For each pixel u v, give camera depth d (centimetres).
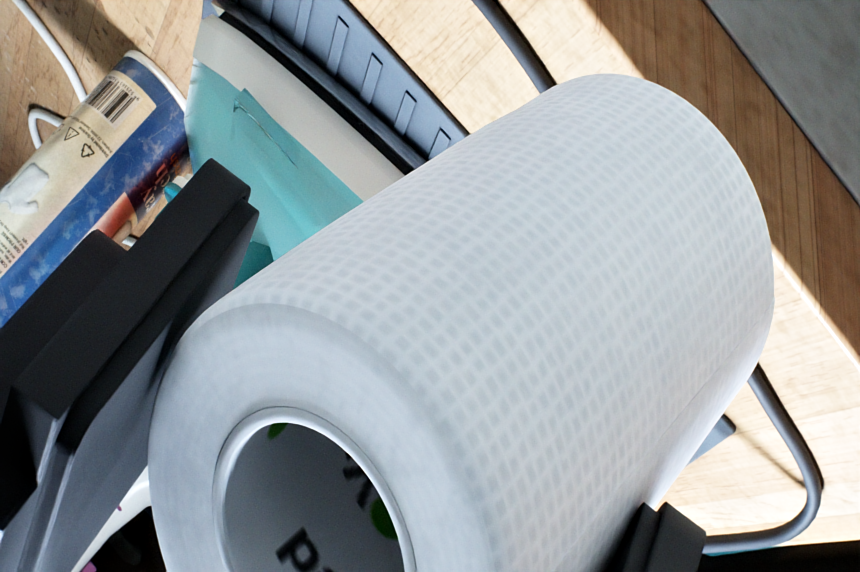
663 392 16.2
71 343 13.8
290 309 13.8
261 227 66.4
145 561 237.7
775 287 52.4
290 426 15.7
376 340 13.4
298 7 66.1
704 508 68.4
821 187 52.3
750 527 66.1
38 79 106.2
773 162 51.8
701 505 68.5
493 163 16.5
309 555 15.9
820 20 53.3
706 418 17.7
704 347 17.2
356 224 15.2
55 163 83.2
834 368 52.9
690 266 17.1
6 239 81.3
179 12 77.9
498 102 58.8
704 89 51.4
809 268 51.6
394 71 63.1
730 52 51.9
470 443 13.3
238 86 68.3
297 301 13.8
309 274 14.1
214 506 15.0
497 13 54.0
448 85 61.0
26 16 96.4
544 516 13.9
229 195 15.9
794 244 51.5
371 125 66.4
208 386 14.6
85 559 118.9
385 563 16.3
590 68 52.4
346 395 13.7
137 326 14.4
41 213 82.0
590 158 17.0
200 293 15.4
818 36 53.2
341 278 14.0
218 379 14.5
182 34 79.6
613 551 15.9
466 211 15.4
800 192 51.9
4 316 80.9
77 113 85.1
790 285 51.7
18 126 119.2
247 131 67.5
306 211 65.8
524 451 13.8
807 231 51.8
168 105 85.2
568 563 14.4
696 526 15.8
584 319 15.2
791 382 55.7
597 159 17.1
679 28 51.4
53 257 82.1
